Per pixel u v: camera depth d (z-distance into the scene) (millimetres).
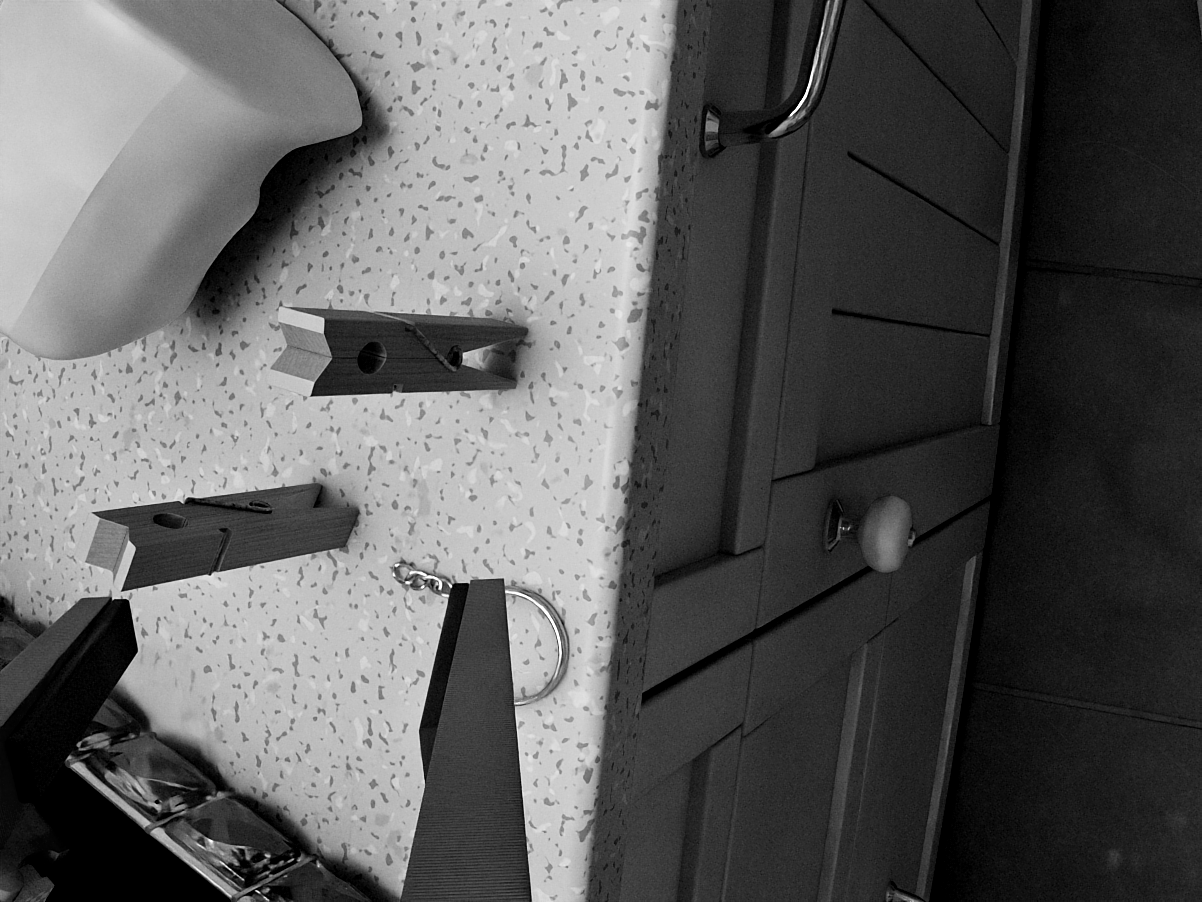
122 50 246
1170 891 1044
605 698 294
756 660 491
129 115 255
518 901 87
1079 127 1036
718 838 482
